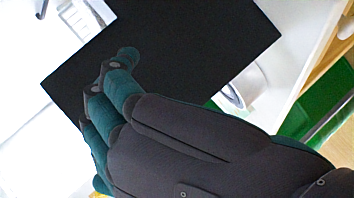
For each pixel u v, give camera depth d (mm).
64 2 2891
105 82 225
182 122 190
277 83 554
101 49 411
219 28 428
